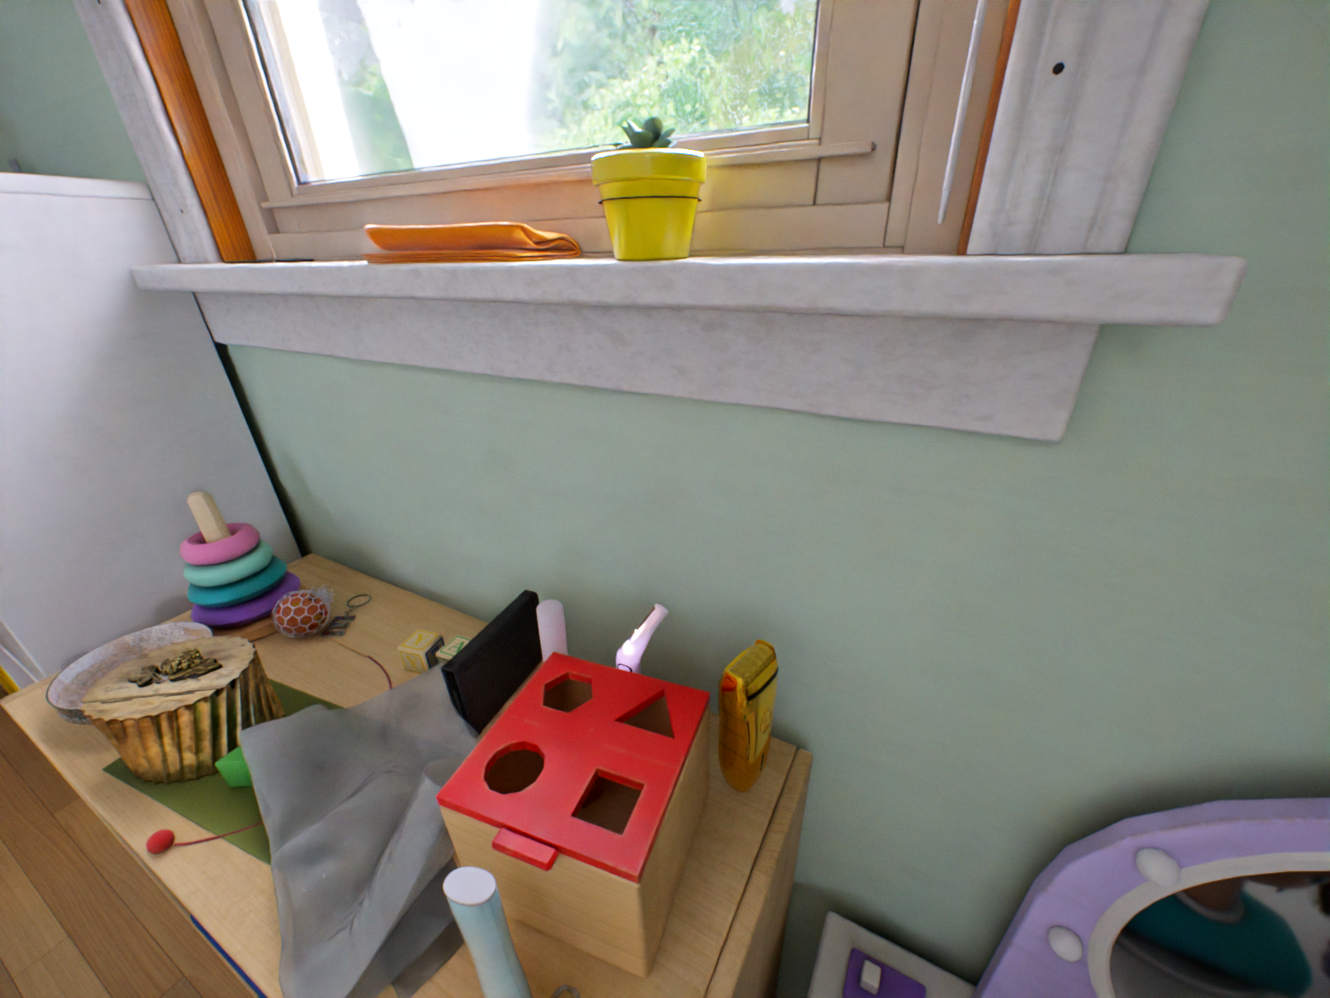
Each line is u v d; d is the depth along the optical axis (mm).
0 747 1530
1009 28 247
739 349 359
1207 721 332
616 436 462
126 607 673
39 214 547
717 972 339
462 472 588
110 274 601
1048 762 396
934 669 409
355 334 550
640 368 402
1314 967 318
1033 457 316
